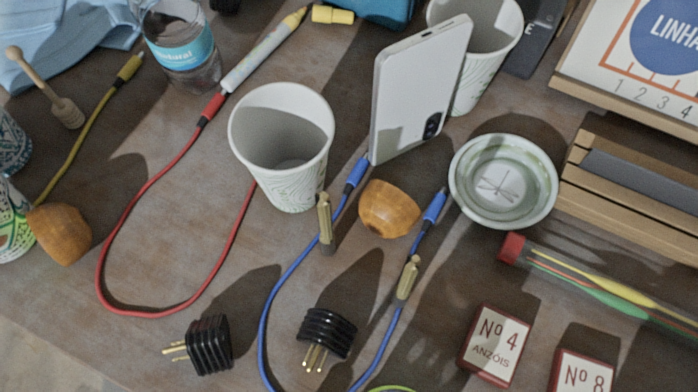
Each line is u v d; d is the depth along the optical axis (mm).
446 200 494
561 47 565
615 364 437
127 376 430
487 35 492
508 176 493
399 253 473
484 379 424
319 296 457
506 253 449
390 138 469
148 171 503
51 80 544
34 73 451
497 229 483
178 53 465
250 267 467
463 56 411
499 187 489
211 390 426
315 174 419
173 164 503
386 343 438
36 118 526
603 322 450
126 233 479
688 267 470
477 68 445
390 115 431
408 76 393
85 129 516
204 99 536
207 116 517
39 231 421
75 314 450
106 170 504
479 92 494
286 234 479
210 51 492
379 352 435
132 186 497
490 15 475
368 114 530
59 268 465
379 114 420
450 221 486
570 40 515
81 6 557
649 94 512
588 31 504
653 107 517
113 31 561
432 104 454
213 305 453
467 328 447
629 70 508
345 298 457
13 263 467
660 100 511
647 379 432
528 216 468
